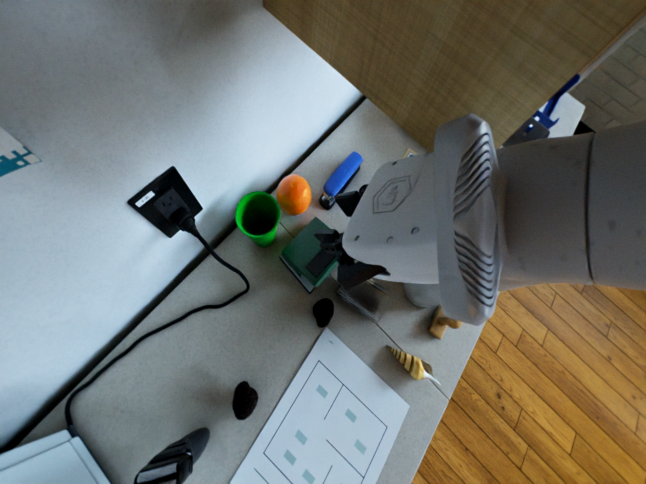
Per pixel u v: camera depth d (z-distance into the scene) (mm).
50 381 402
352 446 454
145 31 227
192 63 279
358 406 474
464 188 113
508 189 130
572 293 1532
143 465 408
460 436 1203
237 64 327
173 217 383
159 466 290
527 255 129
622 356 1444
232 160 438
